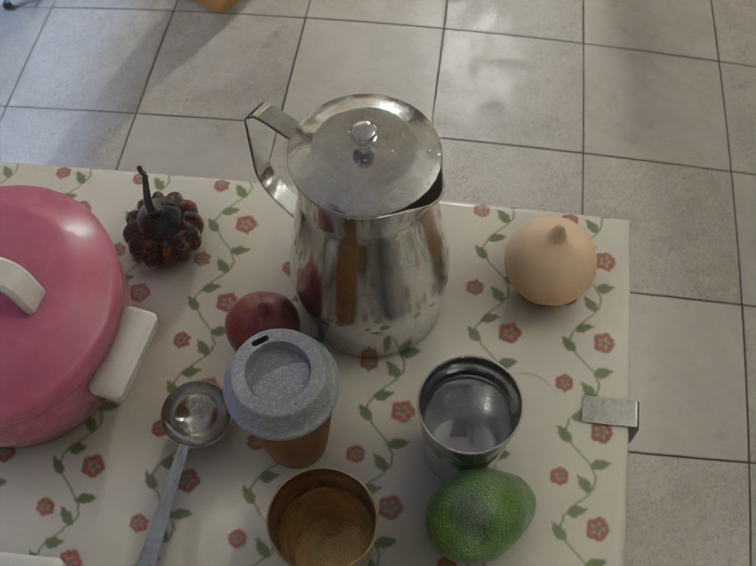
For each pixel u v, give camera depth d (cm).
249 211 80.3
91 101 186.2
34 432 63.6
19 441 64.1
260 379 60.3
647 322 160.0
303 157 59.1
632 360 156.5
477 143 179.2
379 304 65.8
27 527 66.7
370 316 66.8
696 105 184.0
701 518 142.8
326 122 60.3
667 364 156.0
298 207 63.2
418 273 65.1
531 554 65.7
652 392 153.6
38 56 193.1
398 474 68.8
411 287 65.7
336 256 62.3
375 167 58.3
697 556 139.8
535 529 66.6
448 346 73.8
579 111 183.0
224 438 70.3
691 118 182.3
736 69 189.1
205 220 79.9
